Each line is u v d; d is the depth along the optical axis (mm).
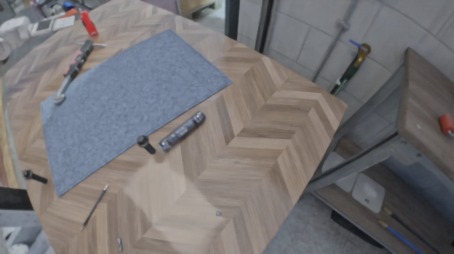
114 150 387
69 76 487
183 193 348
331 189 807
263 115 442
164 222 319
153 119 429
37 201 316
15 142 390
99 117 431
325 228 902
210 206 337
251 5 839
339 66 756
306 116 442
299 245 864
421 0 348
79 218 310
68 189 335
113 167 371
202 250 296
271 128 424
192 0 1722
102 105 451
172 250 294
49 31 491
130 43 594
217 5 1993
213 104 457
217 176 367
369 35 568
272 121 434
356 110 842
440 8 313
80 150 384
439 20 338
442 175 281
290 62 940
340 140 940
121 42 600
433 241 607
